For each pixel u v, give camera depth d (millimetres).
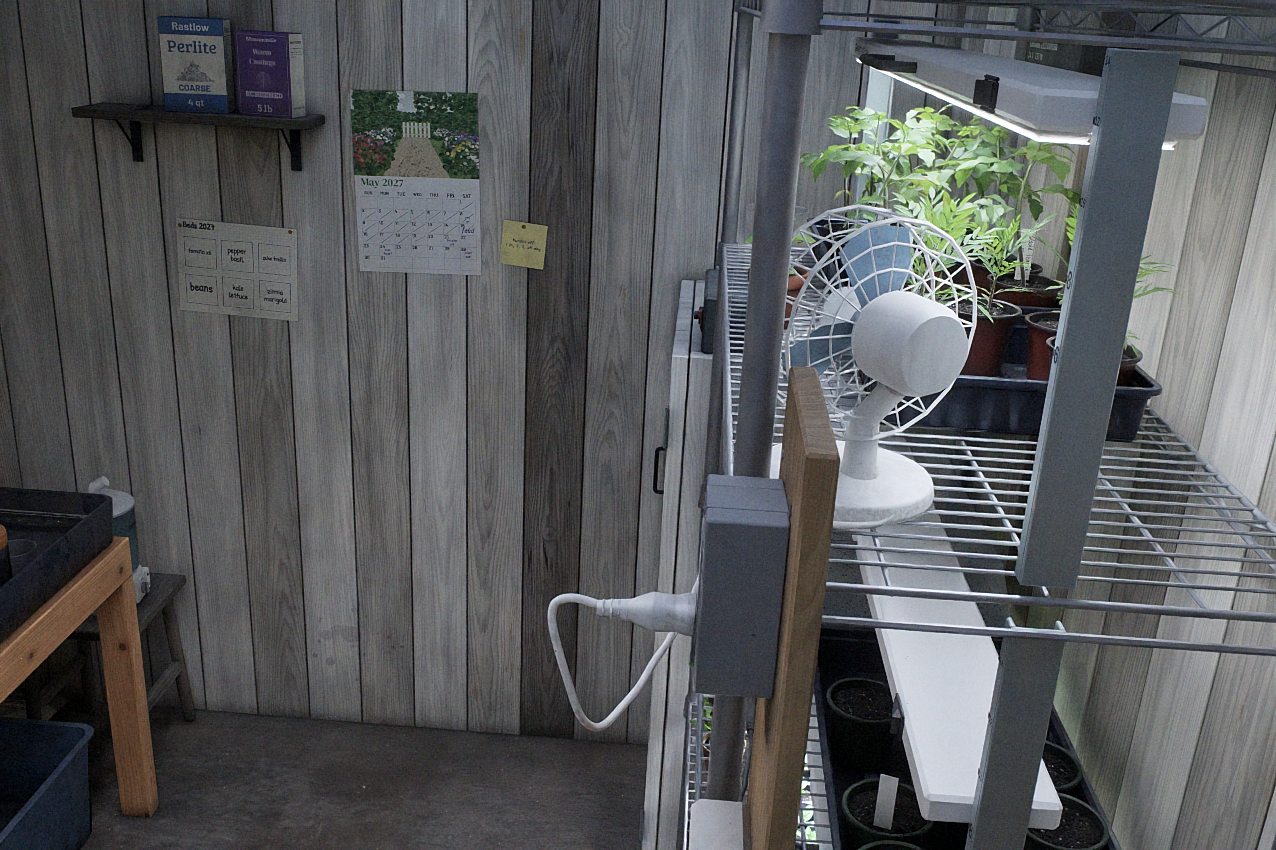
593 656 3004
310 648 3042
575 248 2647
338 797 2822
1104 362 779
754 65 2492
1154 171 736
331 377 2784
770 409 786
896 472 971
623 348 2721
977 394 1126
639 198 2601
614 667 3012
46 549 2415
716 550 687
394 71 2536
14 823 2280
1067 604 822
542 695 3052
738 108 1872
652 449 2802
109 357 2798
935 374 866
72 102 2596
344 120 2578
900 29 699
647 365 2733
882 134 1874
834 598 1544
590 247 2654
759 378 775
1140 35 1340
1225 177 1161
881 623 836
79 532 2327
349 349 2758
